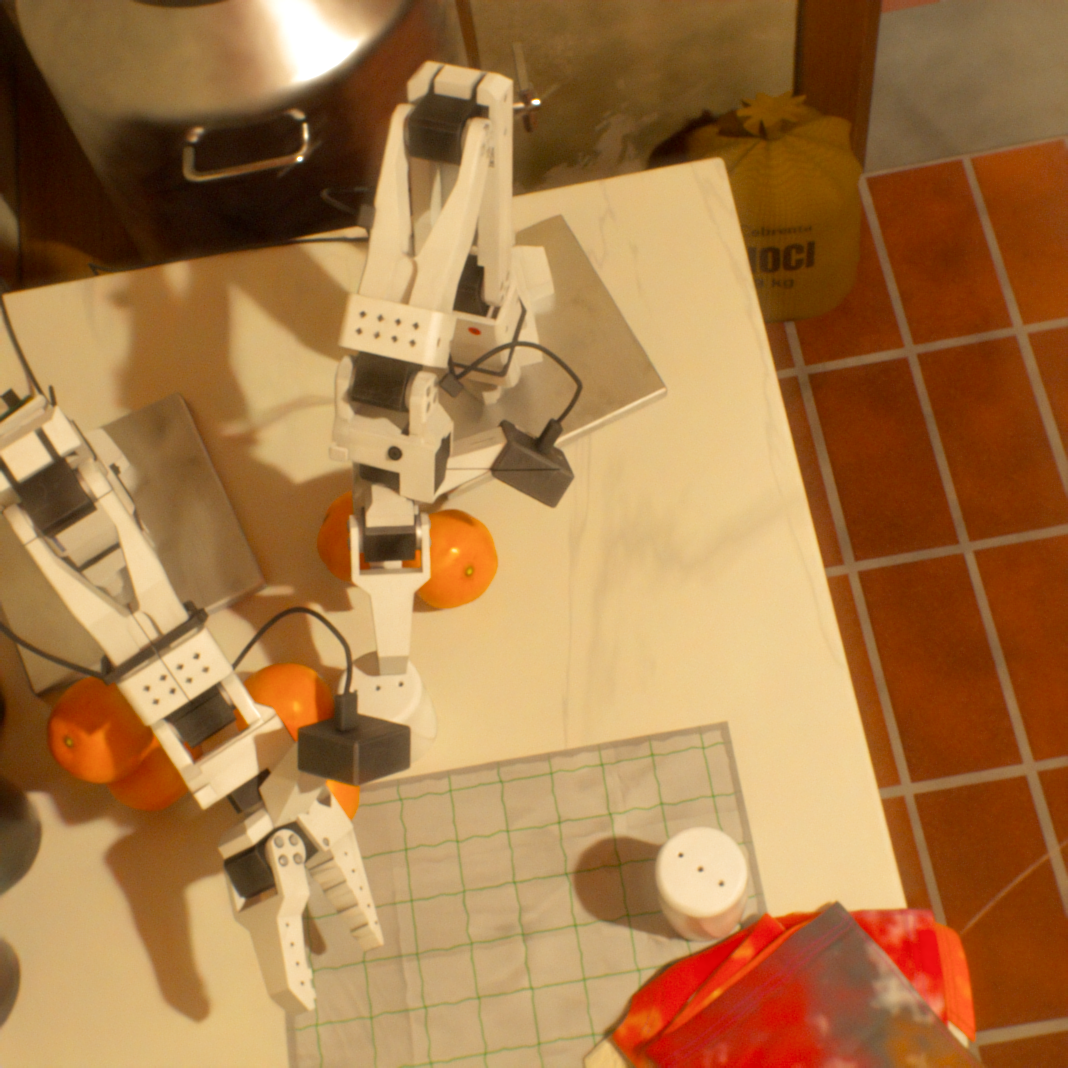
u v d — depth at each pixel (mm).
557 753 1030
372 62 1309
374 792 1033
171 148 1325
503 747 1036
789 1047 920
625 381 1119
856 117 2125
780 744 1017
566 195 1199
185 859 1030
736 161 1974
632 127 2103
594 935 982
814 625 1046
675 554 1076
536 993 971
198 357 1178
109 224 1637
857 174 1985
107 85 1303
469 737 1041
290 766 896
